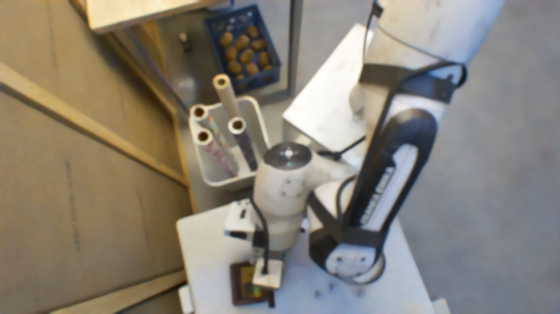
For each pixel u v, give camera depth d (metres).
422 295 0.693
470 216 1.565
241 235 0.532
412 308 0.687
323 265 0.416
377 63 0.347
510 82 1.759
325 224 0.411
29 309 0.447
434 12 0.297
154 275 0.895
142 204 0.953
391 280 0.703
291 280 0.705
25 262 0.464
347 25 1.870
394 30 0.326
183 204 1.398
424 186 1.608
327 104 0.992
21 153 0.520
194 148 1.676
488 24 0.305
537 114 1.706
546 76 1.767
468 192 1.597
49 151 0.593
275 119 1.715
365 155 0.342
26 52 0.612
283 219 0.485
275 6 1.911
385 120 0.339
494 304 1.456
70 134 0.679
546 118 1.699
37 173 0.544
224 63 1.806
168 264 1.020
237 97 1.753
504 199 1.586
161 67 1.766
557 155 1.644
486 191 1.598
